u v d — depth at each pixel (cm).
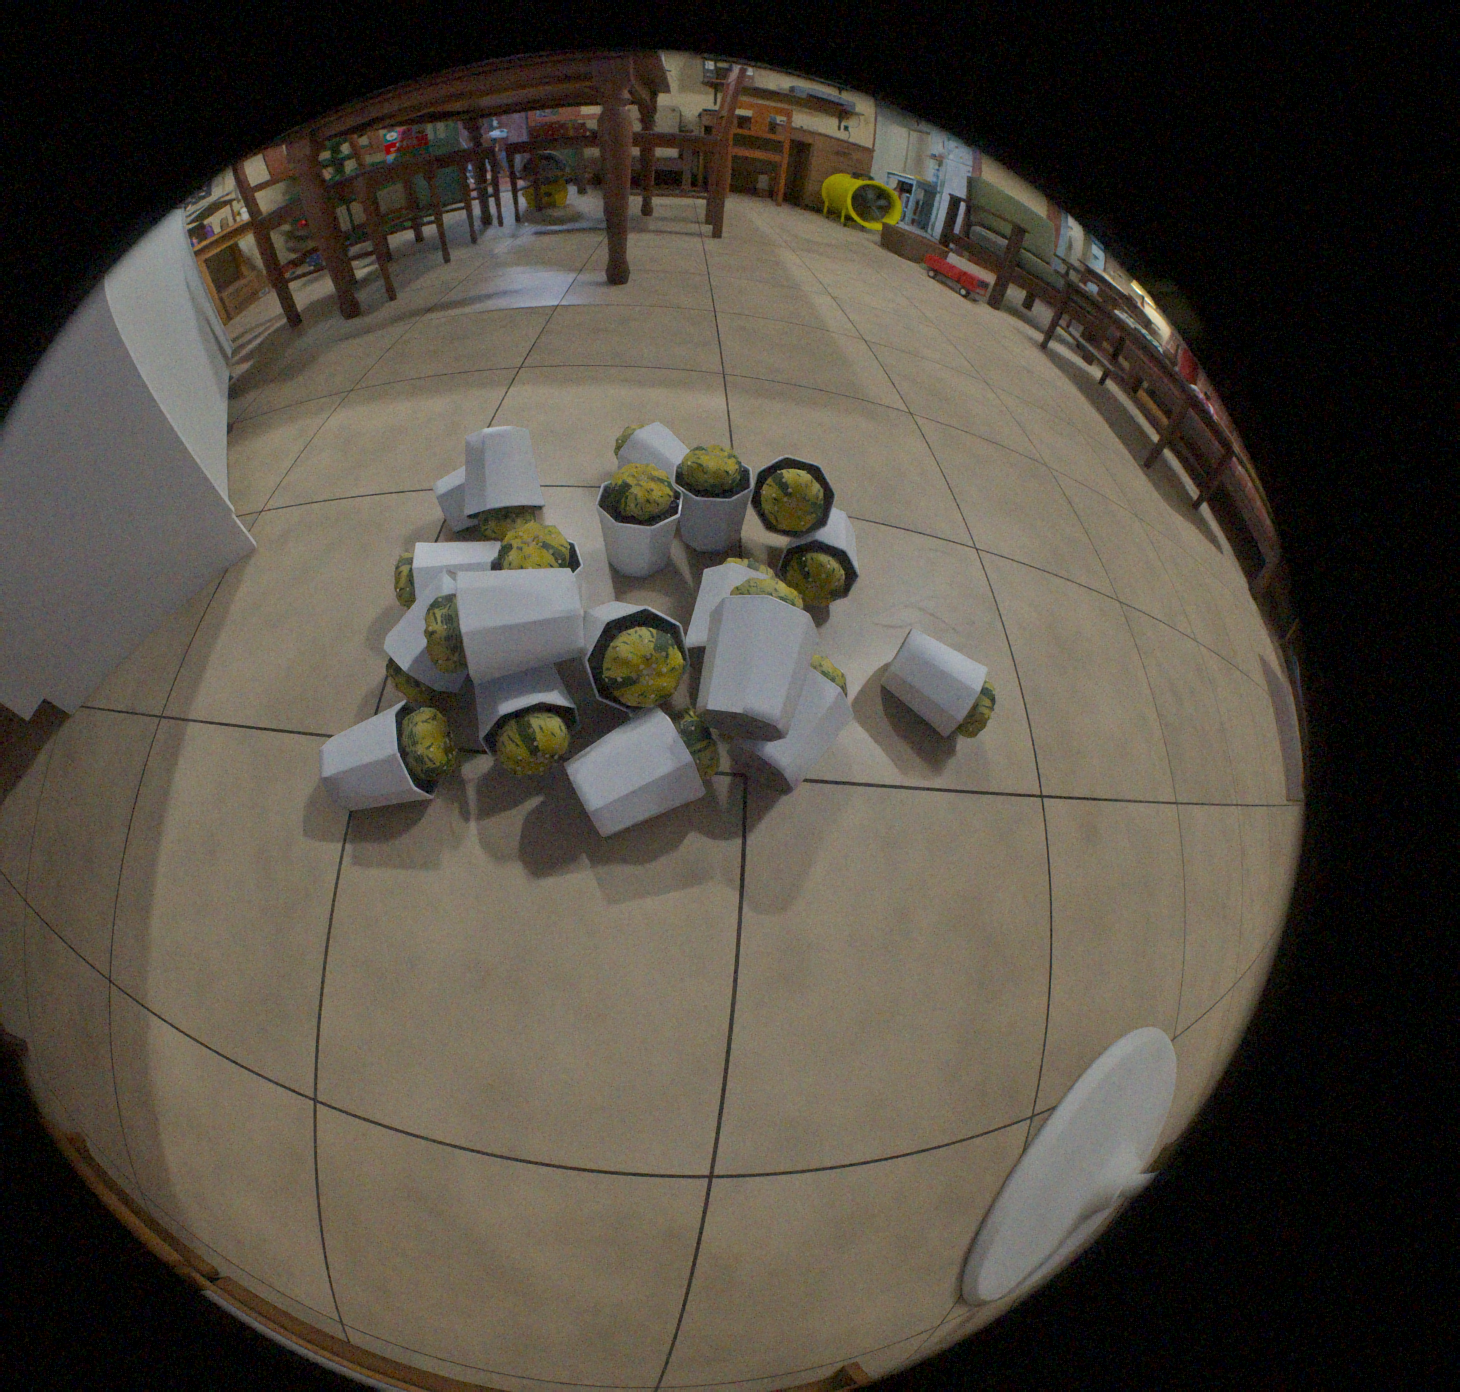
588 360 64.8
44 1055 22.8
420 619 35.6
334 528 51.3
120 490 30.8
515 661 31.4
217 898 35.1
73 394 16.6
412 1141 28.2
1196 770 37.4
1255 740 38.4
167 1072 27.7
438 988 33.2
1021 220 71.0
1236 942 25.7
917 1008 31.5
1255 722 39.9
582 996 33.1
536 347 67.6
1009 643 44.1
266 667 44.1
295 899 35.5
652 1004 32.9
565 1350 18.9
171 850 36.6
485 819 38.2
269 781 39.4
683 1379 16.1
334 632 45.3
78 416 19.4
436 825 38.0
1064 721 40.5
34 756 40.8
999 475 56.4
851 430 57.8
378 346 73.9
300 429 62.3
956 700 34.9
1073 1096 24.6
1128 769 38.1
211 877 35.8
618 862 36.8
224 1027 30.6
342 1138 27.8
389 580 47.5
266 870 36.3
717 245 103.2
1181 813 35.4
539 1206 26.4
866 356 69.5
